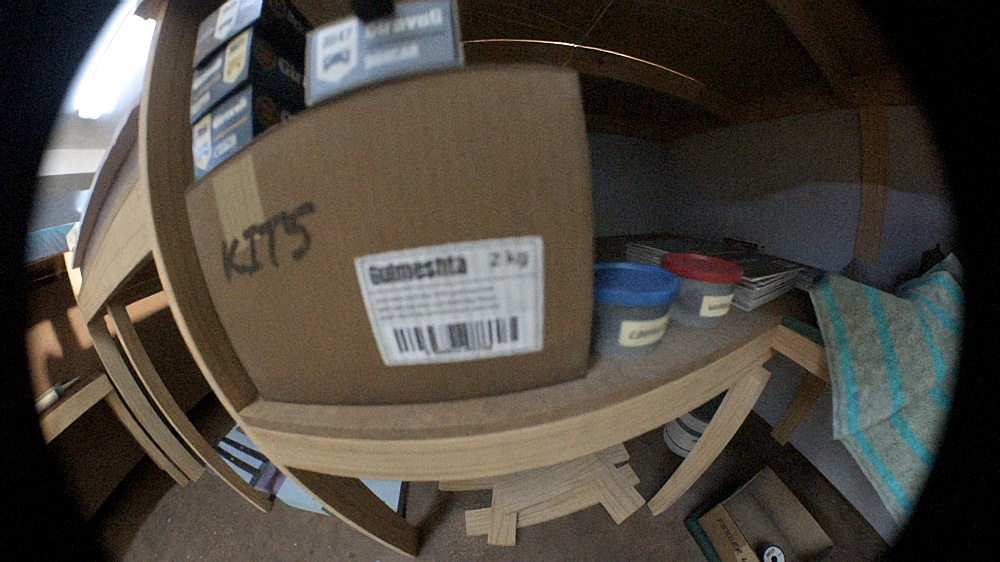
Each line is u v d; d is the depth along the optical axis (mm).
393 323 120
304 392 134
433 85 81
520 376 142
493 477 502
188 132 64
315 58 62
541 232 111
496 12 208
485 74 81
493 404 141
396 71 75
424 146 91
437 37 70
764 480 204
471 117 89
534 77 83
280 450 132
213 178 73
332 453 133
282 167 83
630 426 153
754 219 418
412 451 134
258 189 84
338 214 97
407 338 124
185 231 83
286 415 125
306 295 109
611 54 295
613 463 480
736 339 142
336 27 57
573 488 416
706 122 465
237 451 417
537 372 142
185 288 85
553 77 83
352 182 93
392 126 86
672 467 414
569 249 116
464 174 98
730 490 264
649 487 389
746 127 341
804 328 118
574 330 133
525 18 223
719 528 184
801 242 276
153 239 56
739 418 179
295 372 127
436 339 126
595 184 742
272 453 134
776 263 188
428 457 138
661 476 403
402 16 62
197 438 211
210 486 282
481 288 118
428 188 98
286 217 93
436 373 135
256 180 82
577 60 302
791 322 136
